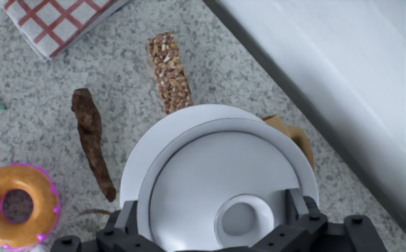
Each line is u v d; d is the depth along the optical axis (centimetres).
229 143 27.5
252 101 67.4
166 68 65.4
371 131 59.5
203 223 26.5
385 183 66.0
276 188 27.5
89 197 63.7
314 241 23.2
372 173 67.5
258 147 27.9
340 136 68.2
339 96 60.5
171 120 31.8
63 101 65.8
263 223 26.2
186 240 26.8
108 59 67.2
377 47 46.7
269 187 27.3
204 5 69.5
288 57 65.0
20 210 62.8
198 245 26.8
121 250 21.3
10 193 63.1
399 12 40.5
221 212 25.4
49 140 64.7
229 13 71.0
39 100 65.6
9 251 61.7
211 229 26.5
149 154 32.0
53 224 60.5
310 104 69.4
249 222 26.8
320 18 51.9
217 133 28.0
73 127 65.2
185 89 65.0
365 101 56.5
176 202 26.7
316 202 28.9
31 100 65.5
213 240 26.7
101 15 65.8
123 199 31.4
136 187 32.0
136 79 66.9
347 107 60.7
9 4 62.9
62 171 64.1
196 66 67.8
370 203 65.8
